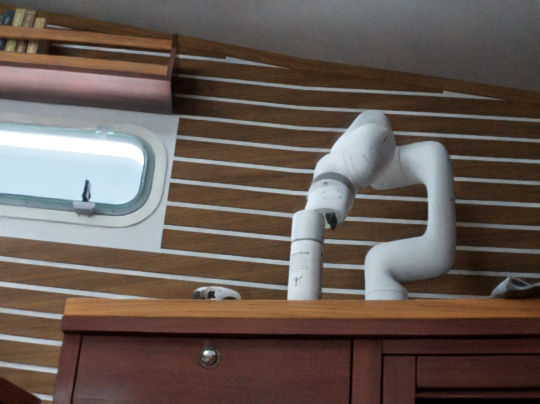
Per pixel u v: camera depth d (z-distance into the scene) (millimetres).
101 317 1209
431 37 1884
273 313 1162
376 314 1132
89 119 1941
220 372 1151
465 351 1098
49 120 1925
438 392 1085
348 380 1111
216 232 1833
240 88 2006
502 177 1889
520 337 1093
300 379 1124
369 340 1131
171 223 1831
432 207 1523
